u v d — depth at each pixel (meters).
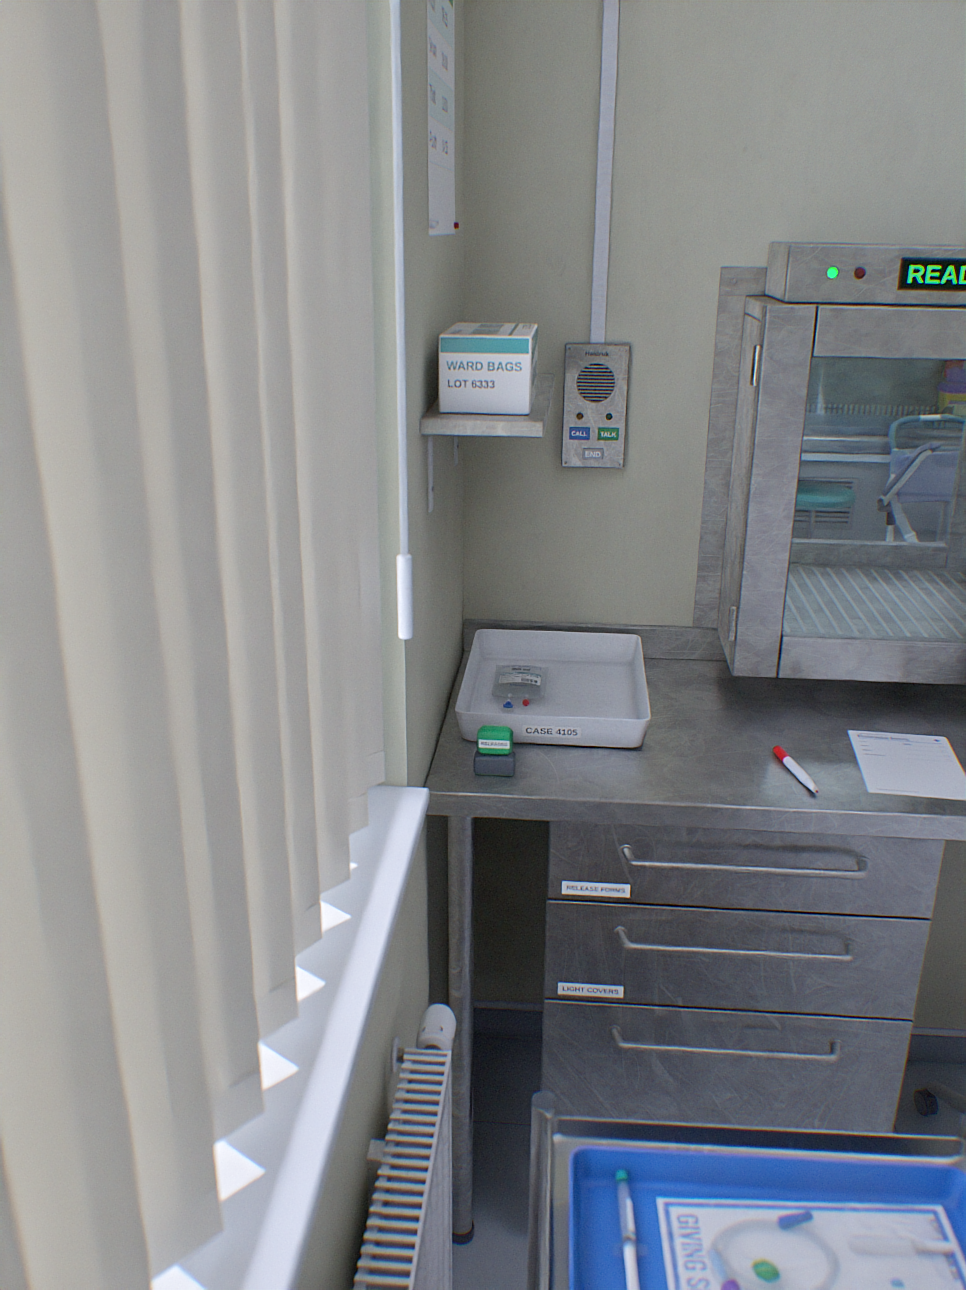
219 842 0.780
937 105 1.730
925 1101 2.192
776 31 1.714
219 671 0.744
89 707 0.597
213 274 0.743
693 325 1.879
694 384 1.913
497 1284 1.852
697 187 1.803
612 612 2.072
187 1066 0.713
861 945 1.629
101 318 0.548
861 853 1.576
